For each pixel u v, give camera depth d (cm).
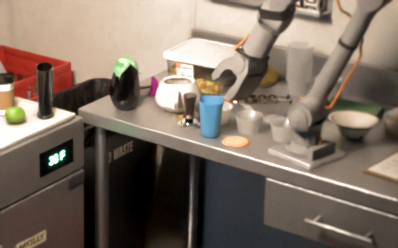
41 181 276.4
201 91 301.8
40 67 281.9
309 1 296.3
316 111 251.7
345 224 246.9
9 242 271.0
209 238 351.6
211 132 268.6
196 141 267.6
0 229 266.9
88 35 360.2
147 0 340.2
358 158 258.2
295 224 255.7
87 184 321.5
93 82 355.4
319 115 253.0
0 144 263.3
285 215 256.8
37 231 279.7
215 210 346.7
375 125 265.6
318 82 249.9
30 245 278.5
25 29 378.3
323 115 255.6
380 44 293.9
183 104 283.3
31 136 271.0
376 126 278.6
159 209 361.9
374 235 243.0
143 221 355.2
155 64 345.4
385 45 293.1
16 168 266.7
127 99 284.8
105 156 294.2
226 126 277.6
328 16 301.4
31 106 289.3
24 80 337.9
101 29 355.8
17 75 387.4
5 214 267.2
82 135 287.0
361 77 297.6
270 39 254.1
